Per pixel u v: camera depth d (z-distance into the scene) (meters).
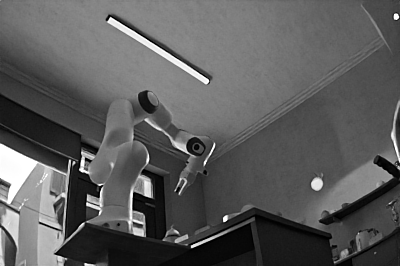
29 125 2.984
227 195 4.070
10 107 2.884
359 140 3.043
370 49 3.259
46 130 3.123
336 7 2.896
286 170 3.581
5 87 2.911
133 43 3.060
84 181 3.312
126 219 1.021
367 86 3.182
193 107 3.813
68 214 2.940
